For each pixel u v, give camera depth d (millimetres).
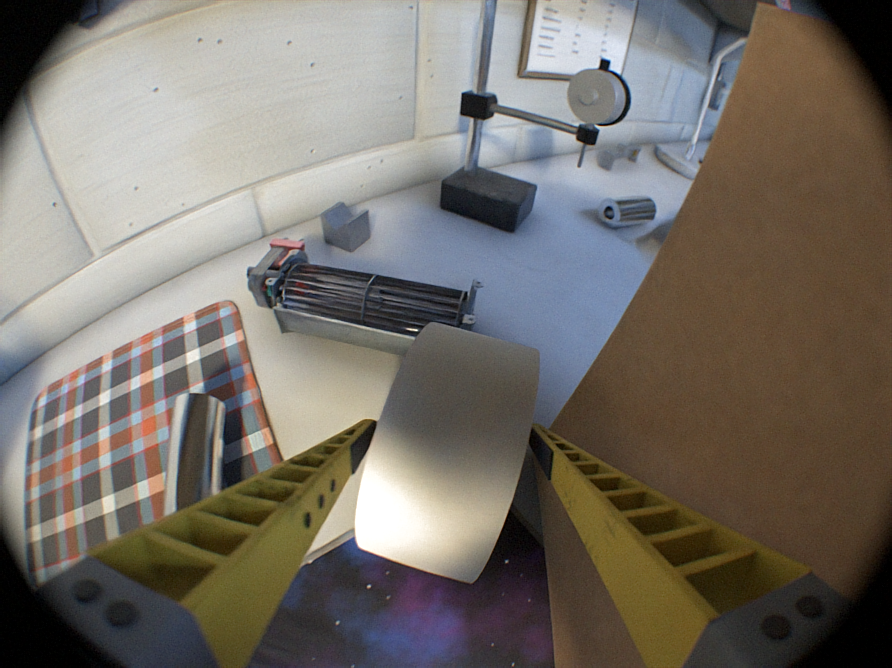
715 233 76
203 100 233
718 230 74
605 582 55
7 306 175
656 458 98
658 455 98
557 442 110
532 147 554
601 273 367
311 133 330
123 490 170
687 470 83
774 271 57
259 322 288
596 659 101
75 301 245
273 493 68
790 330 53
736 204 67
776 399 55
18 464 148
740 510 60
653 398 104
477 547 109
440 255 363
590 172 561
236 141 283
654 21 476
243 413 228
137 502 168
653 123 741
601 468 86
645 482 102
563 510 167
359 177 408
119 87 168
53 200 176
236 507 57
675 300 95
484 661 140
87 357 239
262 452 211
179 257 317
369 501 113
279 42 239
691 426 84
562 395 263
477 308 317
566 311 323
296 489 68
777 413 54
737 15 435
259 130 292
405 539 114
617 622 96
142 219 262
